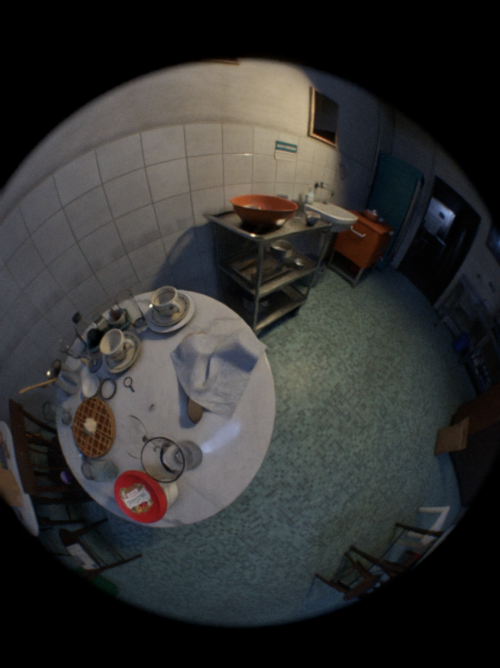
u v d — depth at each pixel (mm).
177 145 408
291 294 1416
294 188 946
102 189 385
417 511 418
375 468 819
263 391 425
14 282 282
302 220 849
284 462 927
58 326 643
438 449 682
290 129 496
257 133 488
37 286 421
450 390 1015
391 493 661
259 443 361
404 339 1398
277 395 1161
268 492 826
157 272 915
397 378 1179
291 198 1015
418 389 1098
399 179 831
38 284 421
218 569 463
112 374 439
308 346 1357
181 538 612
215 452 349
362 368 1247
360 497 718
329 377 1218
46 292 483
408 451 821
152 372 447
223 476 320
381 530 471
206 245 983
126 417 379
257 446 357
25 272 320
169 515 256
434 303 1686
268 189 869
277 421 1069
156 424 376
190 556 523
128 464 315
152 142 335
